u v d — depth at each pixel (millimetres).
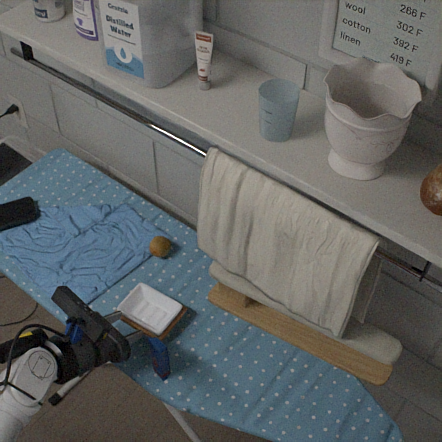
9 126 2067
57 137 1873
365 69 919
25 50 1293
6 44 1723
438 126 964
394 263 952
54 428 2077
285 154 990
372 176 950
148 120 1162
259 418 1181
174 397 1209
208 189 1120
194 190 1553
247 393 1216
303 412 1189
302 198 1009
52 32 1229
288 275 1144
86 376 2212
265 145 1003
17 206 1507
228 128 1030
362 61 911
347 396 1211
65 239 1465
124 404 2143
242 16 1087
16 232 1477
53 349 1075
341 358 1252
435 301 1229
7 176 1627
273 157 985
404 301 1287
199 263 1425
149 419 2108
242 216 1108
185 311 1301
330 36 974
